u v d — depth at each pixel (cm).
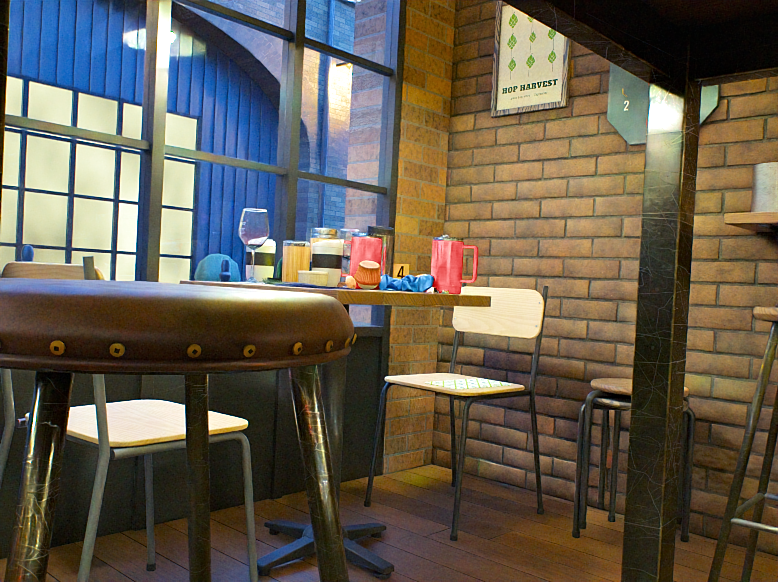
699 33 53.5
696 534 239.3
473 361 301.5
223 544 209.1
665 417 53.6
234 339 43.2
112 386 210.3
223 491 240.2
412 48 294.0
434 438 314.6
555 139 278.3
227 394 239.4
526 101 285.7
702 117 238.8
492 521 242.3
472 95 305.5
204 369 42.6
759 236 228.3
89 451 206.3
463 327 272.7
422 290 202.1
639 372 55.0
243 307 44.5
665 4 49.9
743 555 222.1
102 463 133.2
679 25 53.6
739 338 231.2
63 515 201.8
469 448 301.9
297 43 251.5
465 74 307.7
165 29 215.2
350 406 281.1
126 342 40.5
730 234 233.7
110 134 206.4
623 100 257.5
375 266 200.1
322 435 54.7
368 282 199.2
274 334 45.1
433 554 209.7
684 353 55.1
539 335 249.7
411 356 302.9
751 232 229.5
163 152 216.7
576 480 230.3
